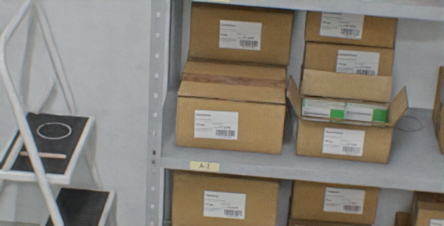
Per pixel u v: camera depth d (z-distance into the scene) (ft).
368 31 8.574
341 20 8.549
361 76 8.498
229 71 8.609
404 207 9.765
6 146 8.844
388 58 8.672
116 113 9.571
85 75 9.427
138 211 10.015
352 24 8.555
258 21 8.617
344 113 8.440
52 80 9.271
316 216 9.303
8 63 9.436
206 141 8.335
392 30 8.552
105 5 9.116
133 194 9.936
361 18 8.526
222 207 8.736
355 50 8.658
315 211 9.282
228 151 8.354
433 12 7.520
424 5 7.522
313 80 8.543
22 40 9.325
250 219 8.770
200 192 8.695
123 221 10.078
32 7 9.179
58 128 9.174
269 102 8.175
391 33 8.564
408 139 8.720
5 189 10.025
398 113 8.197
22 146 8.846
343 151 8.290
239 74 8.567
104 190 9.756
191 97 8.225
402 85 9.225
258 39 8.682
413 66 9.138
